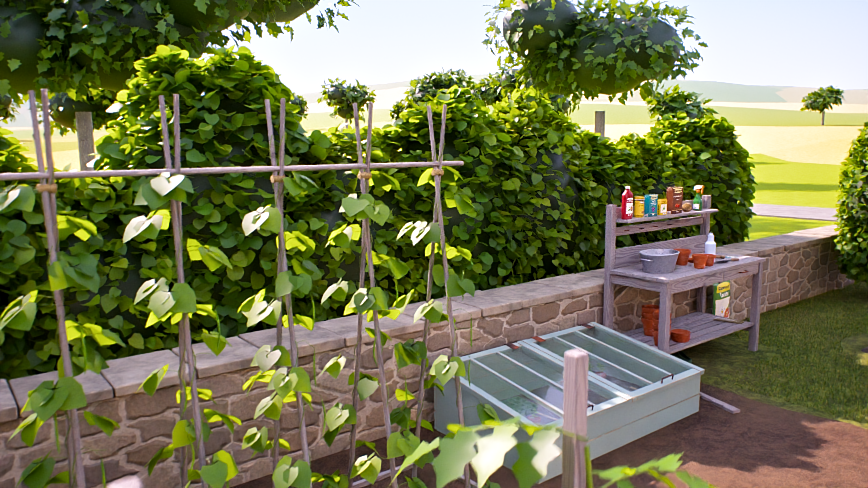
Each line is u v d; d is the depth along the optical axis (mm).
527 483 873
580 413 920
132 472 3309
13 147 3537
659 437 4208
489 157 5332
